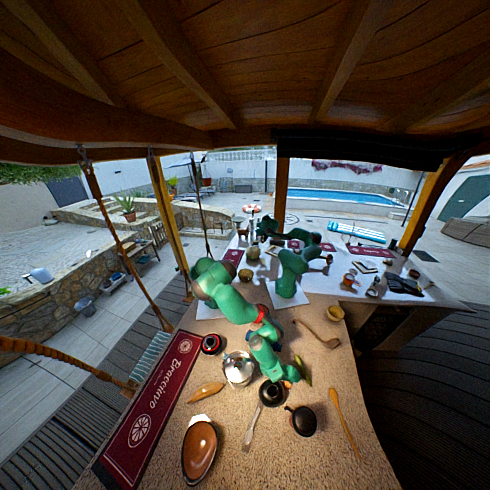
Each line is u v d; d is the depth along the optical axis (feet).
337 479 1.219
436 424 2.930
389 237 12.570
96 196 1.809
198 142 3.937
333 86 1.984
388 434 2.777
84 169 1.590
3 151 2.081
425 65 1.936
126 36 1.595
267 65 2.147
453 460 2.673
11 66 1.000
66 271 5.728
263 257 5.353
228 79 2.583
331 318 2.910
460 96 1.995
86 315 5.909
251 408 1.799
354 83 2.301
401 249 5.043
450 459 2.671
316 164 27.659
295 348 2.603
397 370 3.789
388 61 1.840
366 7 1.119
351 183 27.700
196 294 1.856
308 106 3.566
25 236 9.604
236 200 26.603
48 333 4.854
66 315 5.507
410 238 4.654
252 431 1.522
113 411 3.213
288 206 21.161
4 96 0.969
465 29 1.706
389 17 1.477
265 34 1.574
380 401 3.218
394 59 1.821
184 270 4.317
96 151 3.401
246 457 1.322
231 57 1.965
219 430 1.545
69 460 2.739
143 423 1.546
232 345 2.717
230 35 1.591
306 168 28.701
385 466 1.280
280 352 2.560
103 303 6.896
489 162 13.143
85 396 3.452
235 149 32.409
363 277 4.159
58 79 2.024
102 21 1.514
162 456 1.338
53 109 1.124
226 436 1.487
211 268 2.024
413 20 1.532
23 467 2.814
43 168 7.793
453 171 3.270
